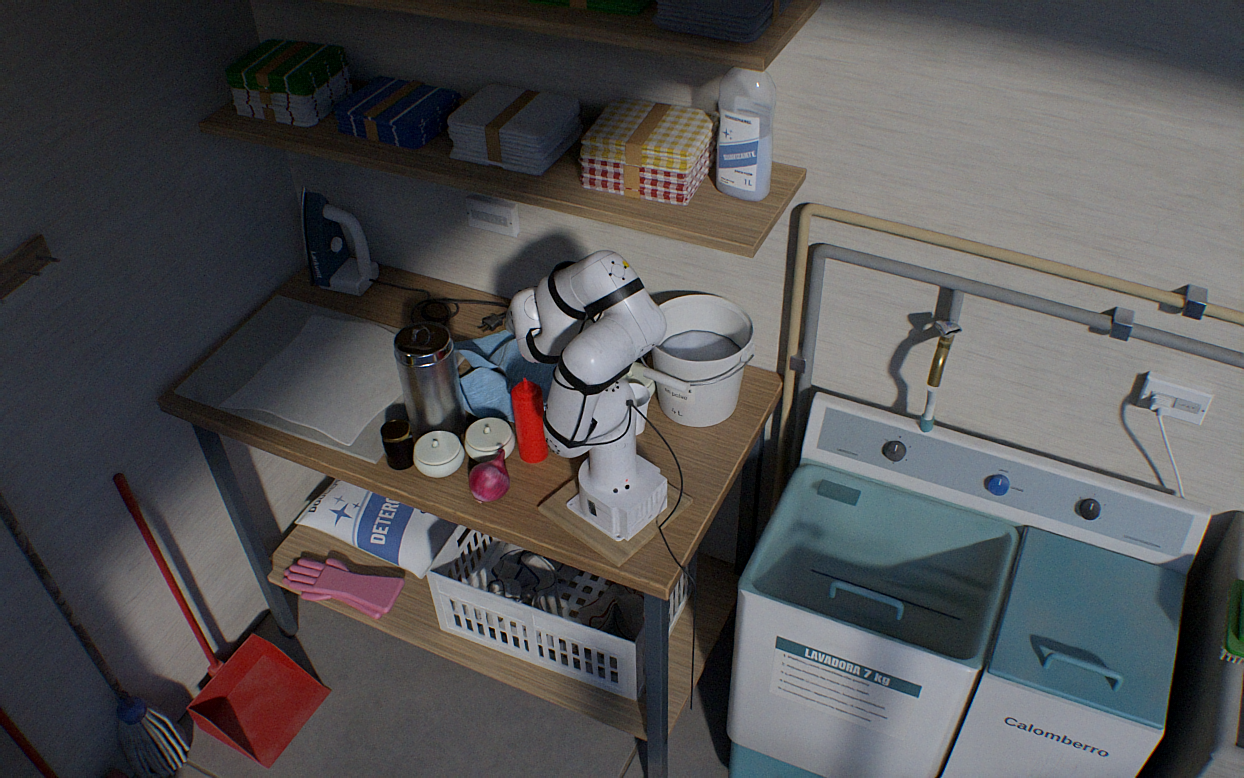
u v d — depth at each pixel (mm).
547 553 1897
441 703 2662
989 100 1626
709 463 2014
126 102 1951
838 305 2020
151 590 2417
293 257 2558
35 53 1726
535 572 2547
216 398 2176
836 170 1833
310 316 2362
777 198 1784
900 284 1927
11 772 2130
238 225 2348
